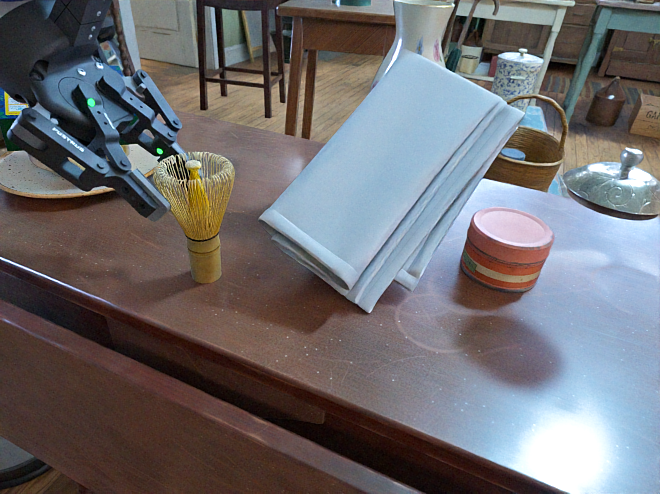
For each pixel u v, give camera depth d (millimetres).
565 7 2810
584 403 310
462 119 396
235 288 391
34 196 472
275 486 314
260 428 303
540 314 384
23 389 438
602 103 3126
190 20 3695
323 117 3019
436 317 374
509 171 1147
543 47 4500
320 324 360
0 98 457
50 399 420
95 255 419
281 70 3079
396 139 397
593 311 391
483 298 398
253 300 379
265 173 584
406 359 335
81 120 312
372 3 1113
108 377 340
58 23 297
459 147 399
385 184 377
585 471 269
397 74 419
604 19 2743
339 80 3841
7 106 449
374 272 372
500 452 277
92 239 440
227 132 697
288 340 344
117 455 420
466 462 278
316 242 360
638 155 316
